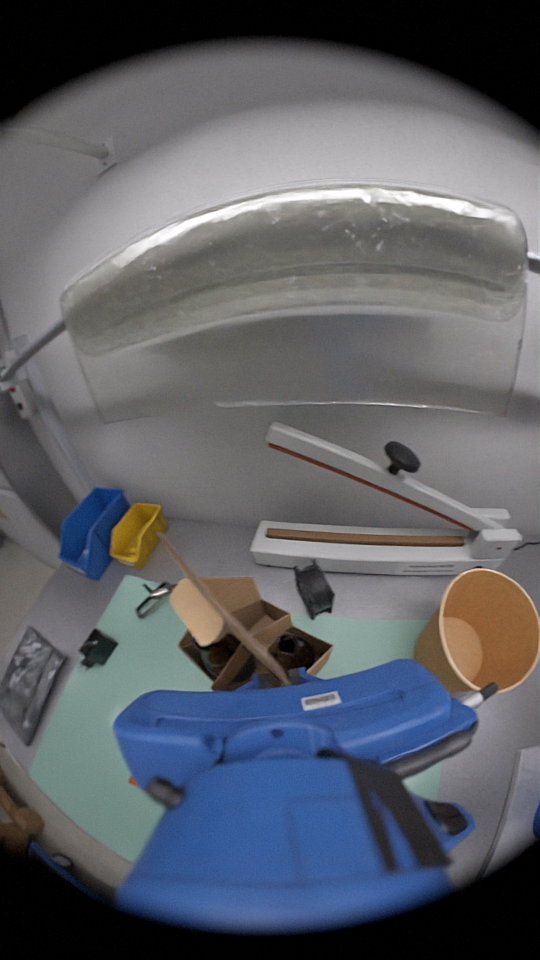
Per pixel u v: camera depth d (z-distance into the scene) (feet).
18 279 0.919
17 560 5.383
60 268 0.908
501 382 0.874
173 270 0.529
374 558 1.332
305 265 0.515
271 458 1.627
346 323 0.985
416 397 1.117
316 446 1.059
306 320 1.024
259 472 1.730
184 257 0.491
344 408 1.281
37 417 1.950
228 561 1.726
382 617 1.213
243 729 0.257
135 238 0.466
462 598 0.960
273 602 1.426
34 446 2.143
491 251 0.265
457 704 0.234
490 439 1.096
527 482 1.148
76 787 0.403
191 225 0.419
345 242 0.410
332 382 1.203
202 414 1.525
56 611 1.433
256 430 1.514
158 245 0.461
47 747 0.557
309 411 1.347
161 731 0.241
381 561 1.319
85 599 1.535
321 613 1.252
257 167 0.506
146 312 0.730
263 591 1.498
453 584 0.852
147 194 0.614
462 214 0.227
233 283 0.614
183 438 1.690
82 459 2.184
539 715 0.366
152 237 0.450
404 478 1.073
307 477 1.657
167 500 2.220
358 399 1.225
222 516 2.162
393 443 1.016
